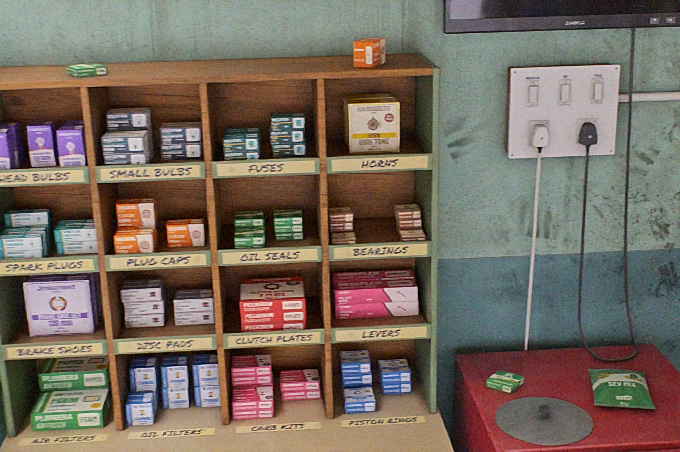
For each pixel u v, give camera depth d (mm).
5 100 2023
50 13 1988
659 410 1937
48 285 1991
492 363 2161
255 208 2135
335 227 2011
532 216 2202
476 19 1979
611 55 2101
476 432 1992
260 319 1994
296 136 1940
